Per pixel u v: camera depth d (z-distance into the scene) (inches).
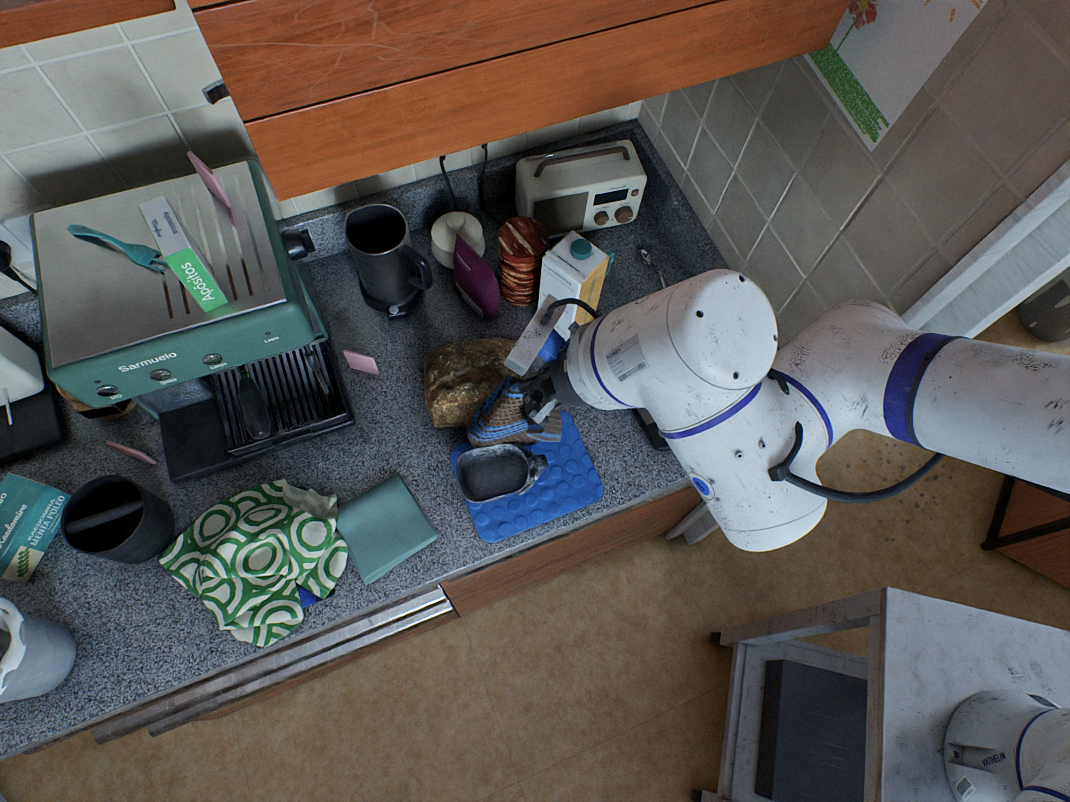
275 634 36.01
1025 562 72.11
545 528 39.34
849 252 32.03
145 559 37.28
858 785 53.42
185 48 31.07
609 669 67.89
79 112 31.75
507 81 22.09
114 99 31.86
